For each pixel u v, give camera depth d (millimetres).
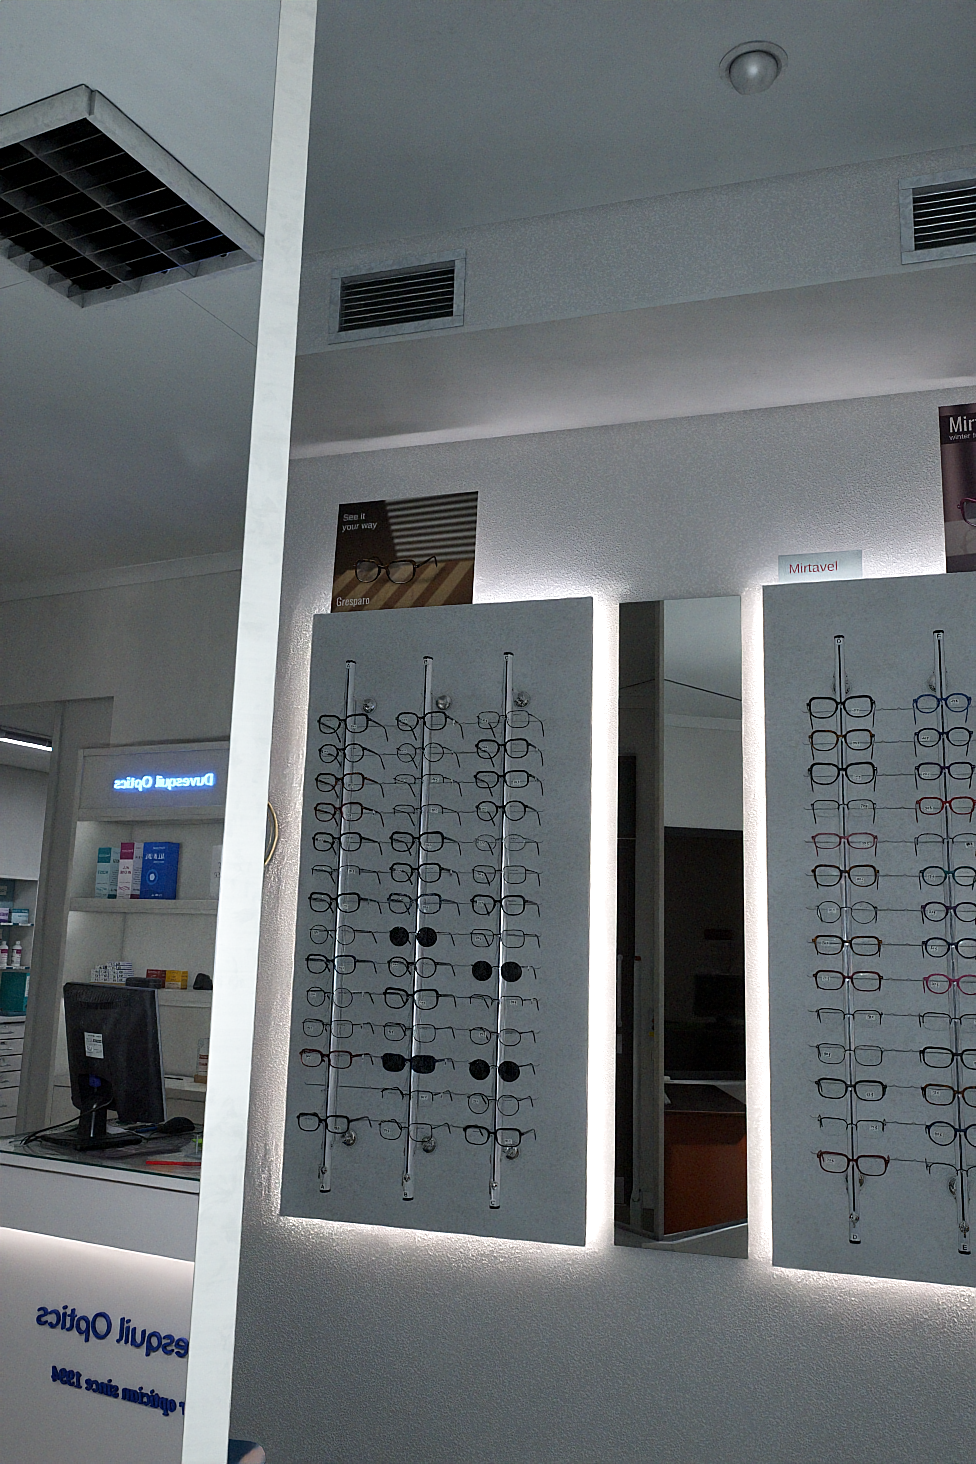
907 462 3026
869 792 2823
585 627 3112
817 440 3107
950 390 3026
